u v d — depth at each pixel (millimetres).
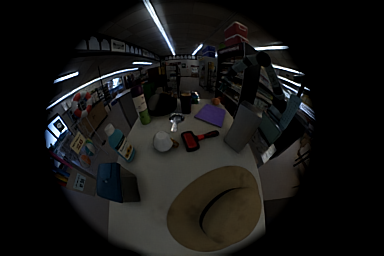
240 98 1028
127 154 241
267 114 273
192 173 235
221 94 2135
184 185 205
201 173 232
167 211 130
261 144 355
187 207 137
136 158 277
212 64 2317
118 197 71
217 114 464
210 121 413
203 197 156
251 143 421
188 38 1943
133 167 245
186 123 424
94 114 1433
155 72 3657
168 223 88
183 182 213
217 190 164
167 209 136
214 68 2313
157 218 102
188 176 228
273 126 219
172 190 192
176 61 7111
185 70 8121
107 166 120
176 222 92
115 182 97
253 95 898
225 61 1158
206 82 3054
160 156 288
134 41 1174
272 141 227
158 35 1328
